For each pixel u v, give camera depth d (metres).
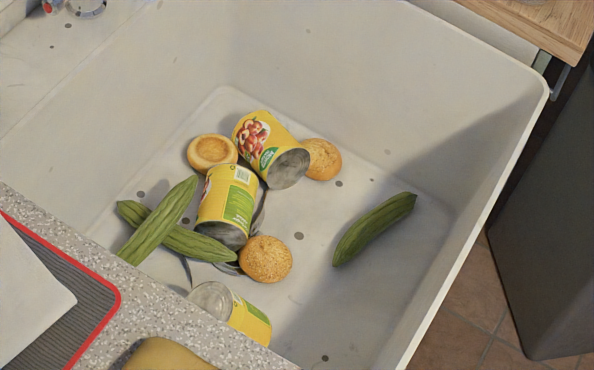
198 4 1.223
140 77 1.170
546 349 1.827
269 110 1.438
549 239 1.772
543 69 1.186
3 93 0.973
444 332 1.898
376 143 1.375
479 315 1.939
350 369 1.197
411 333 0.937
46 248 0.809
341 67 1.311
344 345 1.217
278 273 1.236
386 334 1.238
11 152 0.955
